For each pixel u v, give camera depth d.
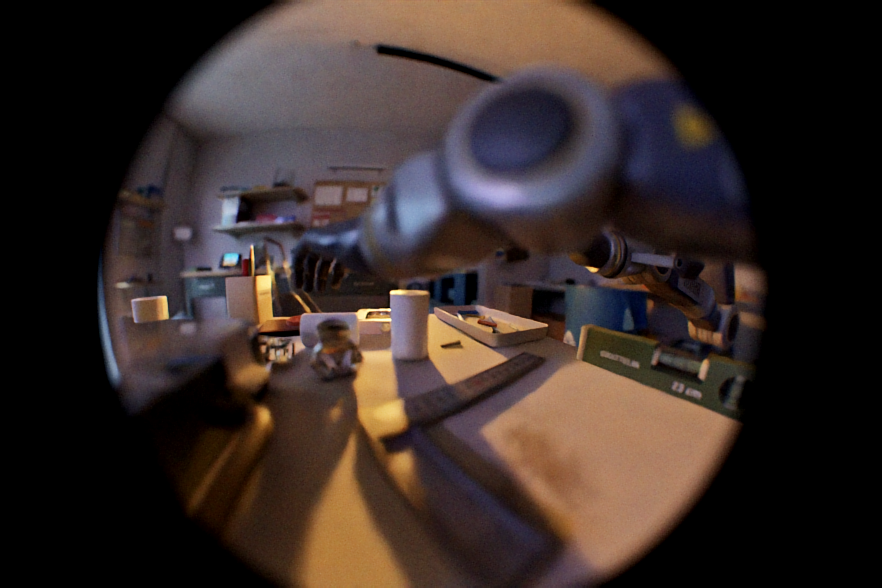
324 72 0.986
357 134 1.853
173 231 1.168
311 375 0.168
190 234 1.250
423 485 0.067
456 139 0.064
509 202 0.053
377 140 1.934
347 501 0.059
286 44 0.640
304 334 0.220
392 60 0.981
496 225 0.067
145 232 0.801
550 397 0.141
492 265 2.538
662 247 0.050
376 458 0.086
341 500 0.059
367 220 0.109
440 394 0.146
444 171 0.070
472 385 0.159
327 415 0.117
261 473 0.059
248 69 0.709
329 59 0.874
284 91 1.059
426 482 0.068
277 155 1.607
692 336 0.240
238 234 1.590
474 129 0.056
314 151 1.738
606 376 0.159
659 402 0.099
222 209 1.480
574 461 0.075
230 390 0.080
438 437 0.107
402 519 0.054
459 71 1.059
